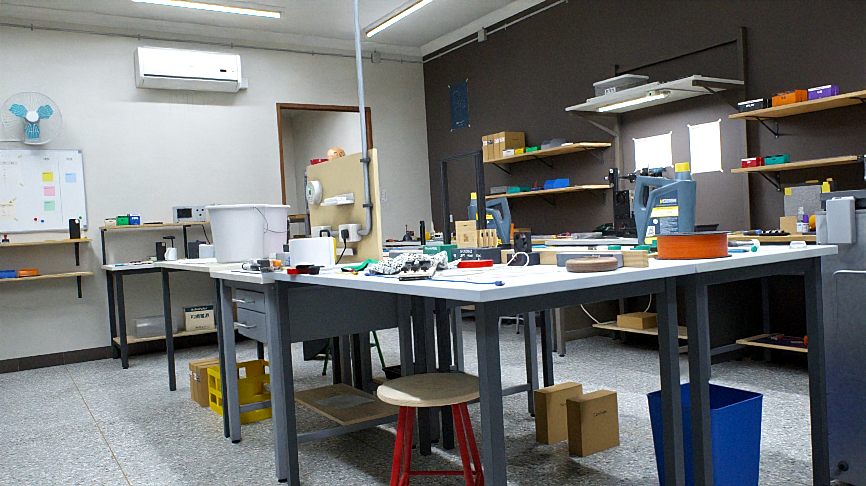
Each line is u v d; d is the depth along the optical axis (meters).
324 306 2.624
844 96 3.264
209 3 5.138
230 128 5.913
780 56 3.822
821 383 2.018
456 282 1.500
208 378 3.610
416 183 6.915
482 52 6.116
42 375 4.842
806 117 3.722
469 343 5.136
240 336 5.949
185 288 5.705
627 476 2.363
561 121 5.325
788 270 1.938
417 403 1.775
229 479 2.558
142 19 5.479
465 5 5.636
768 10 3.863
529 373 3.135
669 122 4.477
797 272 3.199
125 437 3.186
